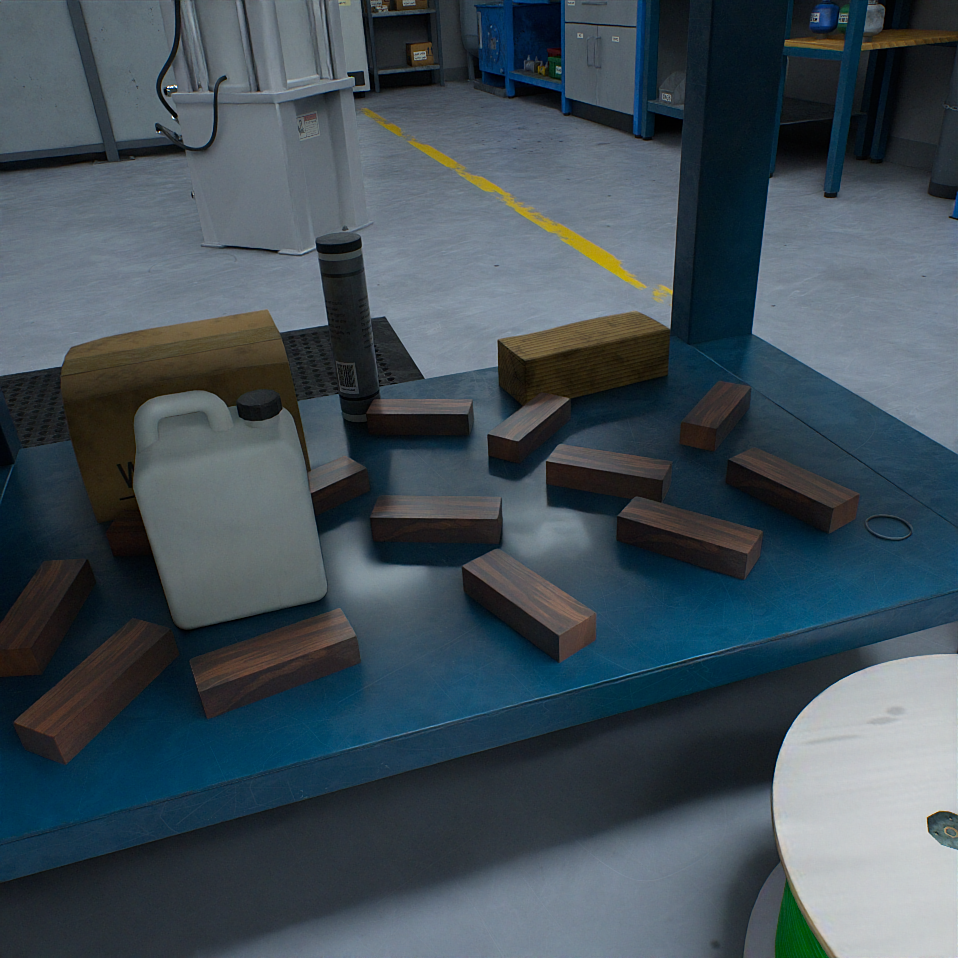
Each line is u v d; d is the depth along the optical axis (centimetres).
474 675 70.5
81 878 86.5
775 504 89.1
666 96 404.7
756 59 111.1
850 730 68.9
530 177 368.5
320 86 274.4
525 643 73.5
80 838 61.3
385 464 102.3
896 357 184.3
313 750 64.6
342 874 85.2
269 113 262.6
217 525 73.0
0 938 81.5
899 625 76.6
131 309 244.5
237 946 79.4
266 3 249.4
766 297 221.5
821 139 387.7
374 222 316.0
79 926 82.1
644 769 94.0
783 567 80.5
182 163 452.7
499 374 118.5
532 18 594.3
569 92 503.5
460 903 81.7
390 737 65.3
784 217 287.8
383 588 81.4
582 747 97.2
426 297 238.0
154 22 445.9
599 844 86.3
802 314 209.6
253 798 64.2
